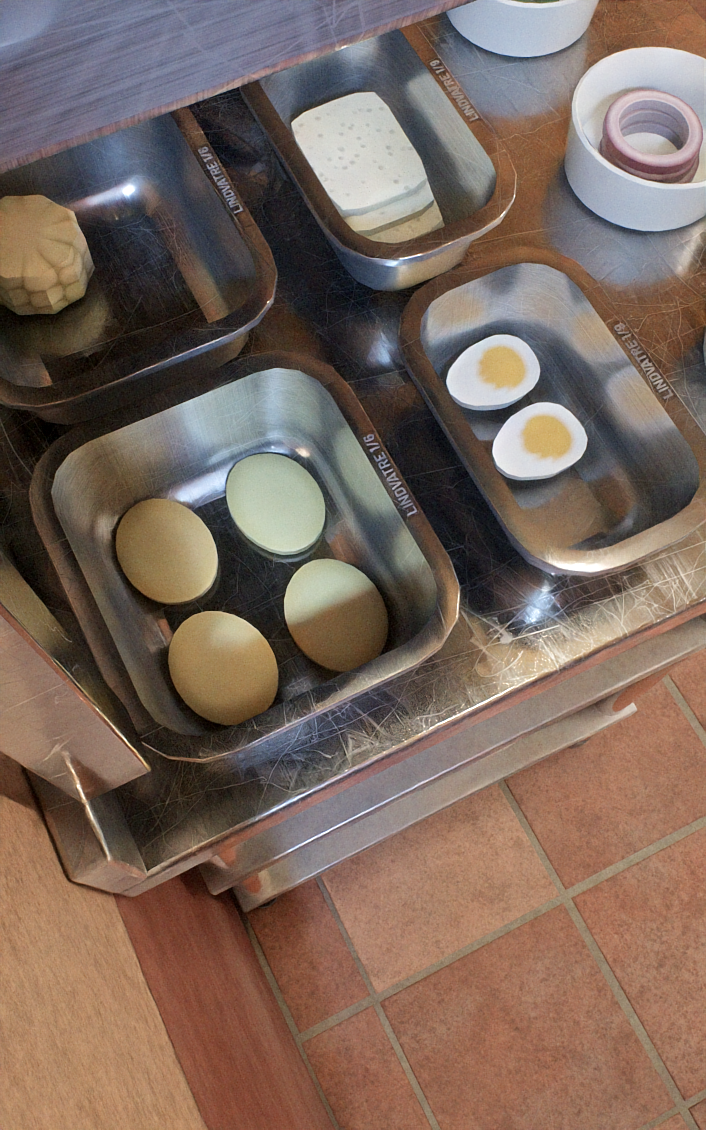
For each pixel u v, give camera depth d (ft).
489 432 1.849
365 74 2.026
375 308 1.942
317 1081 4.210
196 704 1.639
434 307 1.712
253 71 0.290
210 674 1.655
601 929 4.419
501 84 2.135
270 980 4.342
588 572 1.533
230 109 2.104
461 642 1.713
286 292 1.952
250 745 1.437
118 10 0.254
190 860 1.613
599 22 2.199
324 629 1.684
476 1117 4.163
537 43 2.115
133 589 1.724
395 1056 4.238
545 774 4.646
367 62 2.003
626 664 2.927
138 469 1.716
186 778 1.629
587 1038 4.271
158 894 2.095
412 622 1.657
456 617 1.505
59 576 1.520
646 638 1.812
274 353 1.658
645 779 4.645
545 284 1.755
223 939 3.114
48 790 1.329
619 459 1.782
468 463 1.594
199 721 1.644
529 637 1.717
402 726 1.662
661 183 1.869
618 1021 4.295
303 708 1.453
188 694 1.644
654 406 1.648
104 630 1.491
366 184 1.918
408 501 1.568
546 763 4.664
